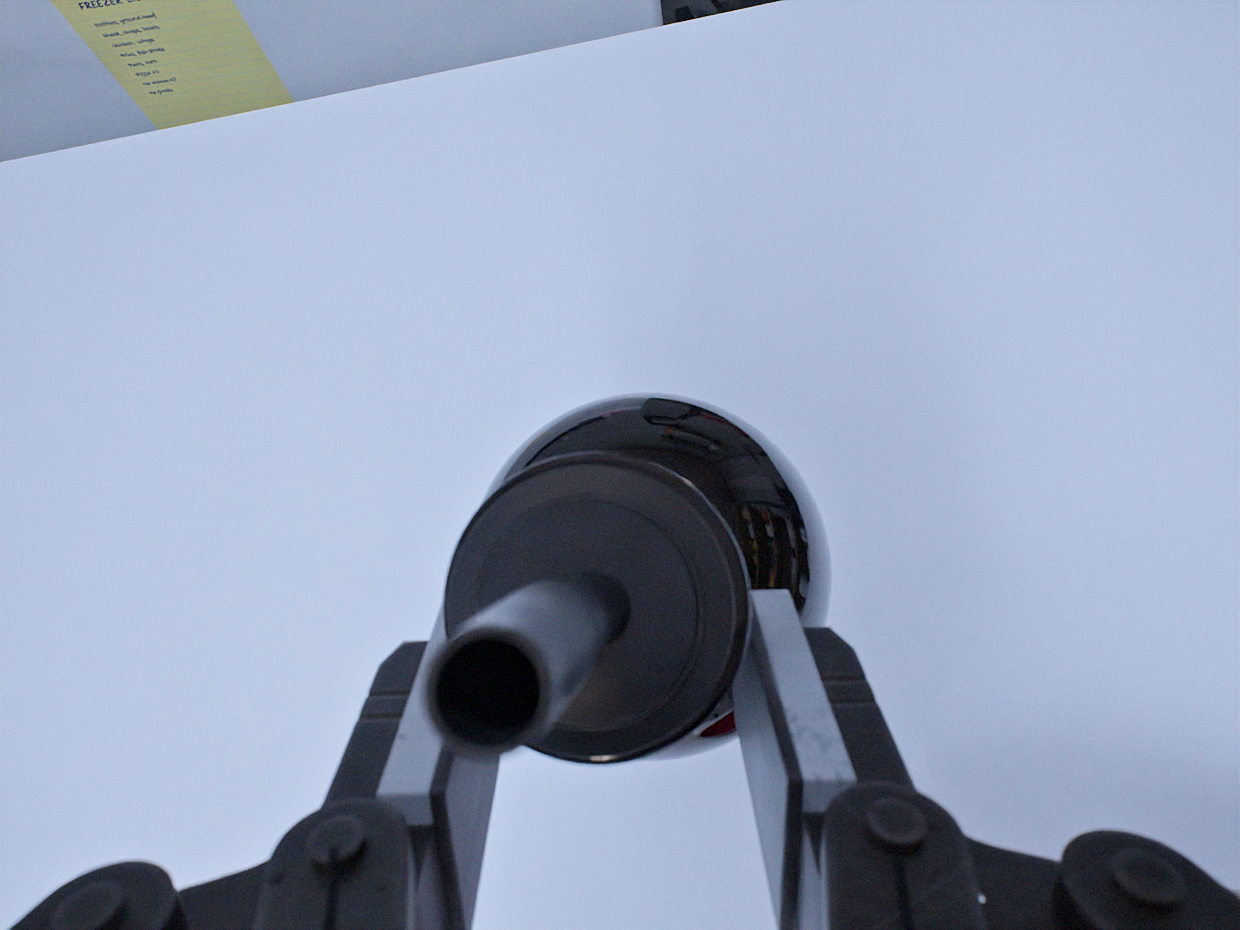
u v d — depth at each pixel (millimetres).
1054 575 335
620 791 329
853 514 357
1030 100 423
